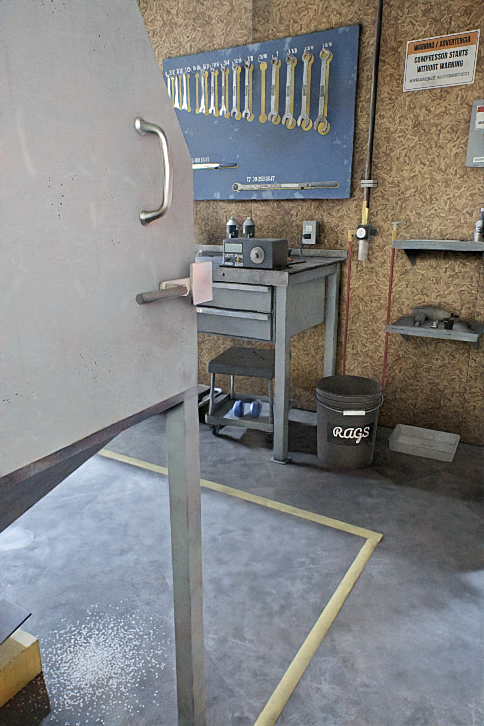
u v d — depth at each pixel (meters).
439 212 2.528
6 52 0.509
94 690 1.348
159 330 0.757
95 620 1.570
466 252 2.509
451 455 2.508
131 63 0.644
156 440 2.764
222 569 1.784
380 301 2.771
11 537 1.964
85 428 0.661
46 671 1.404
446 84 2.391
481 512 2.115
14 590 1.696
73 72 0.575
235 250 2.332
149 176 0.697
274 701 1.311
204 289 0.810
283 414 2.451
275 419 2.480
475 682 1.371
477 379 2.617
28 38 0.526
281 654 1.449
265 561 1.821
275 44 2.723
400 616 1.582
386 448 2.670
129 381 0.718
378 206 2.664
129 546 1.905
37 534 1.980
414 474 2.410
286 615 1.584
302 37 2.647
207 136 3.042
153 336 0.748
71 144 0.585
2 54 0.506
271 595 1.666
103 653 1.456
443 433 2.714
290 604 1.627
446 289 2.592
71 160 0.588
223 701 1.316
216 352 3.393
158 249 0.731
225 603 1.632
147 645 1.480
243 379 3.334
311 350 3.042
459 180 2.454
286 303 2.312
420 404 2.790
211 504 2.168
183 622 0.988
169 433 0.894
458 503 2.177
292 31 2.684
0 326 0.541
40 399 0.596
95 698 1.327
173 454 0.901
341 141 2.665
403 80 2.478
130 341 0.708
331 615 1.579
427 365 2.725
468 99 2.364
